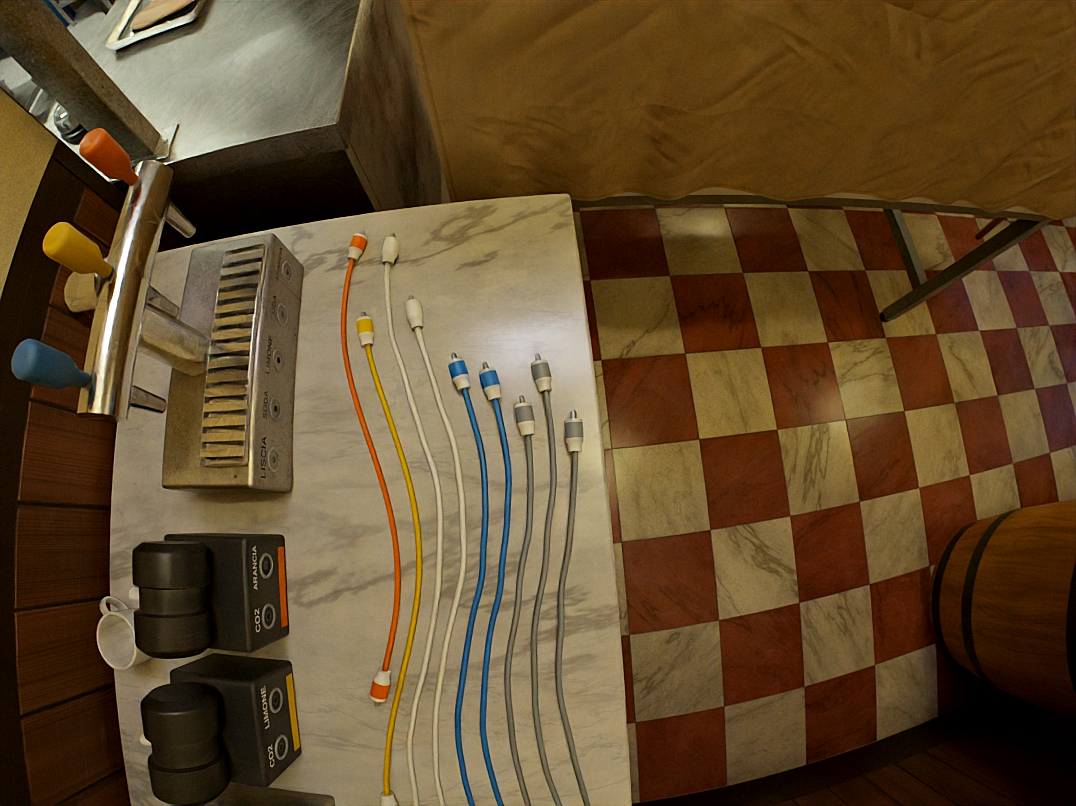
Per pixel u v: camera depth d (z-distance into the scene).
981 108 0.426
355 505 0.445
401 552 0.432
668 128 0.520
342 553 0.432
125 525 0.438
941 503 1.182
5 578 0.298
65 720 0.317
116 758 0.363
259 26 0.553
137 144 0.461
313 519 0.442
